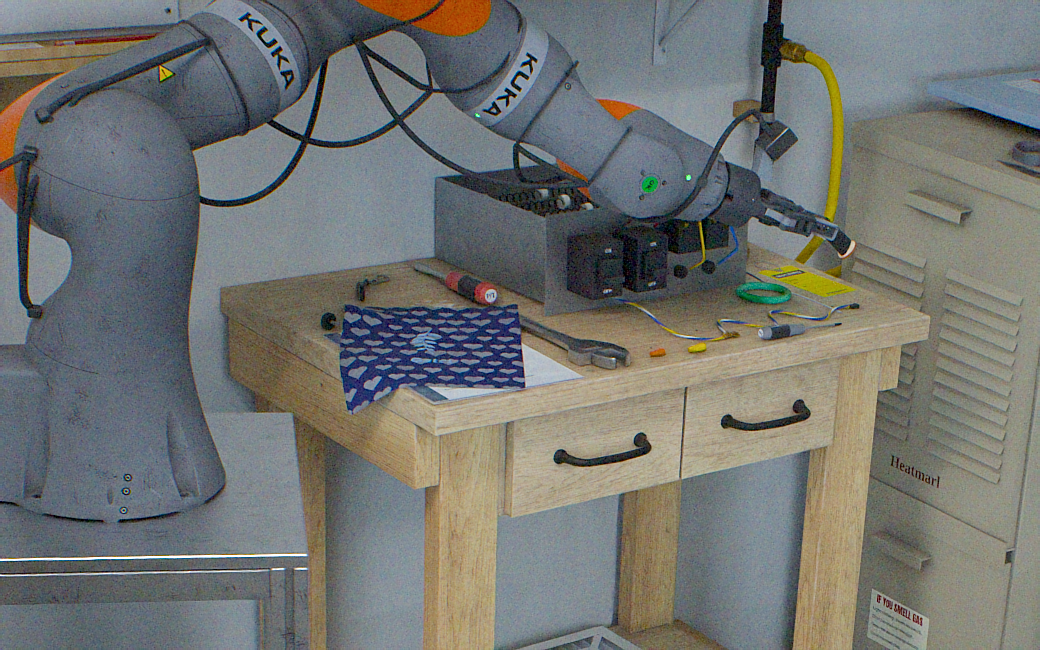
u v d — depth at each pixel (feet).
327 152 10.650
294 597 8.334
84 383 8.265
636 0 11.438
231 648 11.344
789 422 10.631
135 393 8.326
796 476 13.424
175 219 8.079
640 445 10.238
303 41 8.522
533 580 12.432
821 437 11.019
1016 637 12.384
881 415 12.537
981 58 13.111
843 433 11.192
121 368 8.268
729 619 13.515
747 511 13.275
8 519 8.327
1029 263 11.491
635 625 12.770
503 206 10.682
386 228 11.007
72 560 8.083
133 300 8.148
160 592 8.215
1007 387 11.797
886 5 12.502
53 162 7.939
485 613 10.169
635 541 12.539
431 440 9.626
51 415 8.326
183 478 8.575
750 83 12.101
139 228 8.004
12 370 8.321
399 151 10.894
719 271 11.121
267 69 8.415
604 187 9.392
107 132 7.920
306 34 8.541
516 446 9.851
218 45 8.337
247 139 10.365
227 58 8.341
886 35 12.584
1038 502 12.072
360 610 11.763
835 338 10.681
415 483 9.658
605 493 10.275
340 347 9.913
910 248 12.102
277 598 8.319
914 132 12.084
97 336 8.191
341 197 10.786
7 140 8.055
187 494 8.570
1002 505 12.025
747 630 13.648
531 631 12.561
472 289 10.566
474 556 10.008
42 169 7.964
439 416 9.401
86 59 9.385
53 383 8.291
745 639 13.666
